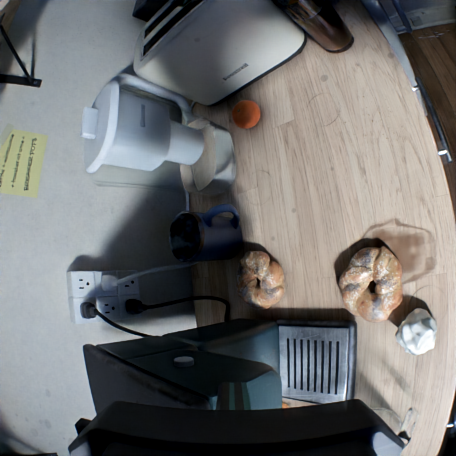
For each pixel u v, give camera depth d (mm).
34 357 363
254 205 482
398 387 298
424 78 944
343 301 350
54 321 407
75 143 483
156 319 559
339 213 380
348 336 336
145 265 565
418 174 301
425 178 295
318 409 85
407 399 284
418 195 302
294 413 84
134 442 66
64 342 412
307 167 416
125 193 556
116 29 570
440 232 281
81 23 488
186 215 470
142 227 574
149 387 183
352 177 367
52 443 326
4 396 294
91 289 435
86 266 473
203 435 72
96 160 350
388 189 331
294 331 388
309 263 410
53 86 446
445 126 909
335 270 381
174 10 359
